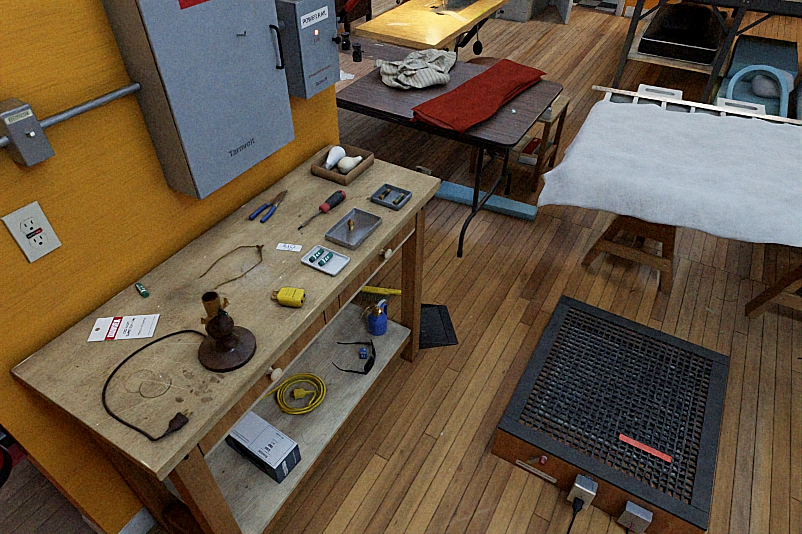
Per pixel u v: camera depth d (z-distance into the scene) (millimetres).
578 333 2127
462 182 3303
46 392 1059
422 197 1600
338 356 1981
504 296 2544
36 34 935
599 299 2539
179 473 1049
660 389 1935
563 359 2034
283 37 1418
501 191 3233
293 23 1374
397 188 1607
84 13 993
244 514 1541
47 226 1066
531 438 1771
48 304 1134
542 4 6018
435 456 1917
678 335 2375
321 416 1787
